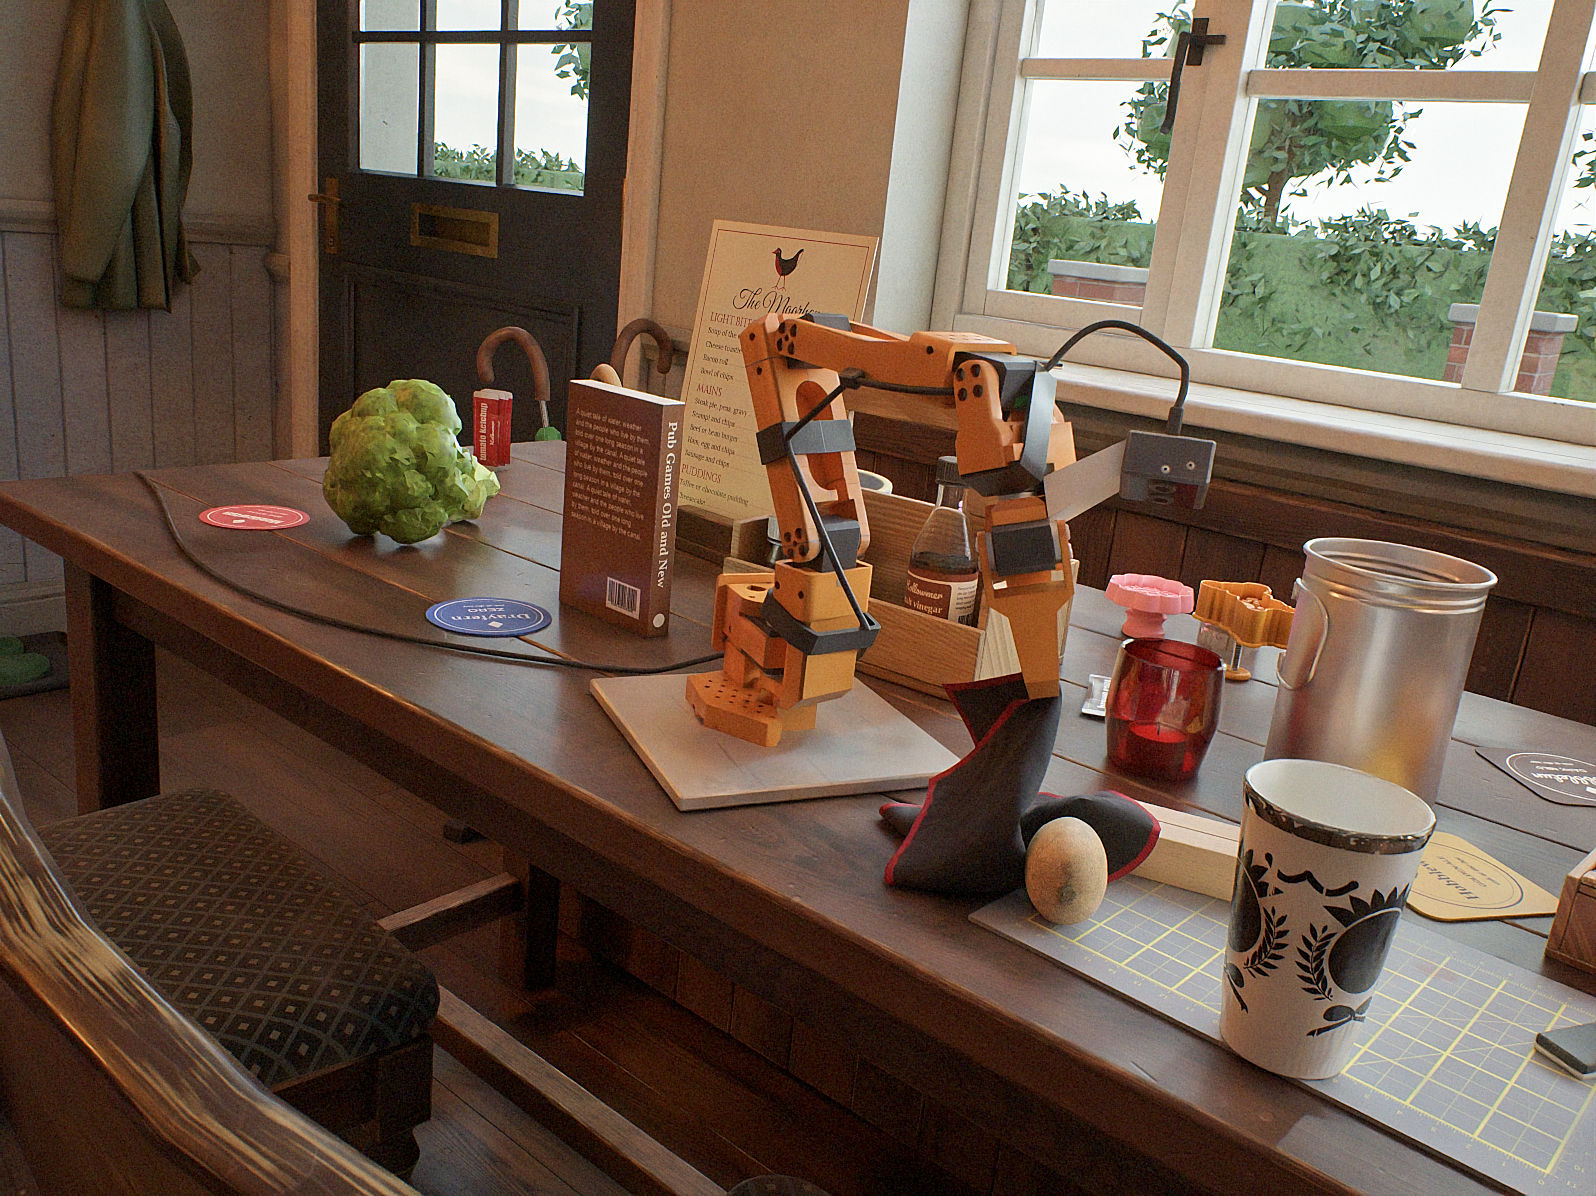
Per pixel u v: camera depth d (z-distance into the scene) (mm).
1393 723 779
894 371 692
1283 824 507
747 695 832
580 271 2433
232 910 1052
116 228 2706
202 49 2876
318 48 2864
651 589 987
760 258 1223
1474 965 639
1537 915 701
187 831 1169
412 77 3055
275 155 3036
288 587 1031
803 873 665
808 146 2051
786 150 2080
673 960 1784
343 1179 224
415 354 2802
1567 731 1004
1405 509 1556
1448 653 770
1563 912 652
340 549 1149
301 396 3089
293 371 3089
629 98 2286
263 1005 946
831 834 710
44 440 2834
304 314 3033
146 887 1071
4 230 2670
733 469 1244
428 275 2735
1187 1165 517
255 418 3180
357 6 2780
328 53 2843
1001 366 651
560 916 1934
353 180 2856
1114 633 1137
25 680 2650
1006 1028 564
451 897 1729
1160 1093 522
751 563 1022
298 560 1105
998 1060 569
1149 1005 576
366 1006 973
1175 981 597
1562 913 652
